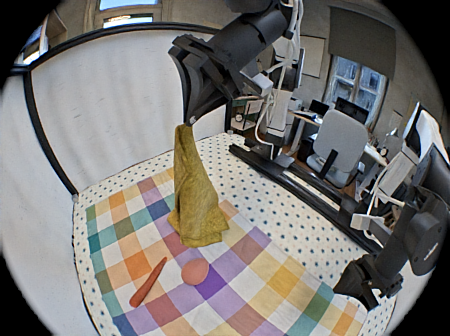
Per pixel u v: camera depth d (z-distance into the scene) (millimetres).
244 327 178
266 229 392
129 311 171
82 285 169
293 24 88
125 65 340
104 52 251
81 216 346
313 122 1374
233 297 241
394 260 51
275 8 75
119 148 513
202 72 123
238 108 2249
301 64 257
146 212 413
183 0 857
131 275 250
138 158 609
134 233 349
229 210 445
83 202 396
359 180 1702
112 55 280
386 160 852
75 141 341
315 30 1124
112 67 311
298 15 88
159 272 265
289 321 175
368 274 87
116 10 493
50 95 172
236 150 669
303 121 1772
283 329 160
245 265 307
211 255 327
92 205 395
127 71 360
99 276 216
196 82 123
